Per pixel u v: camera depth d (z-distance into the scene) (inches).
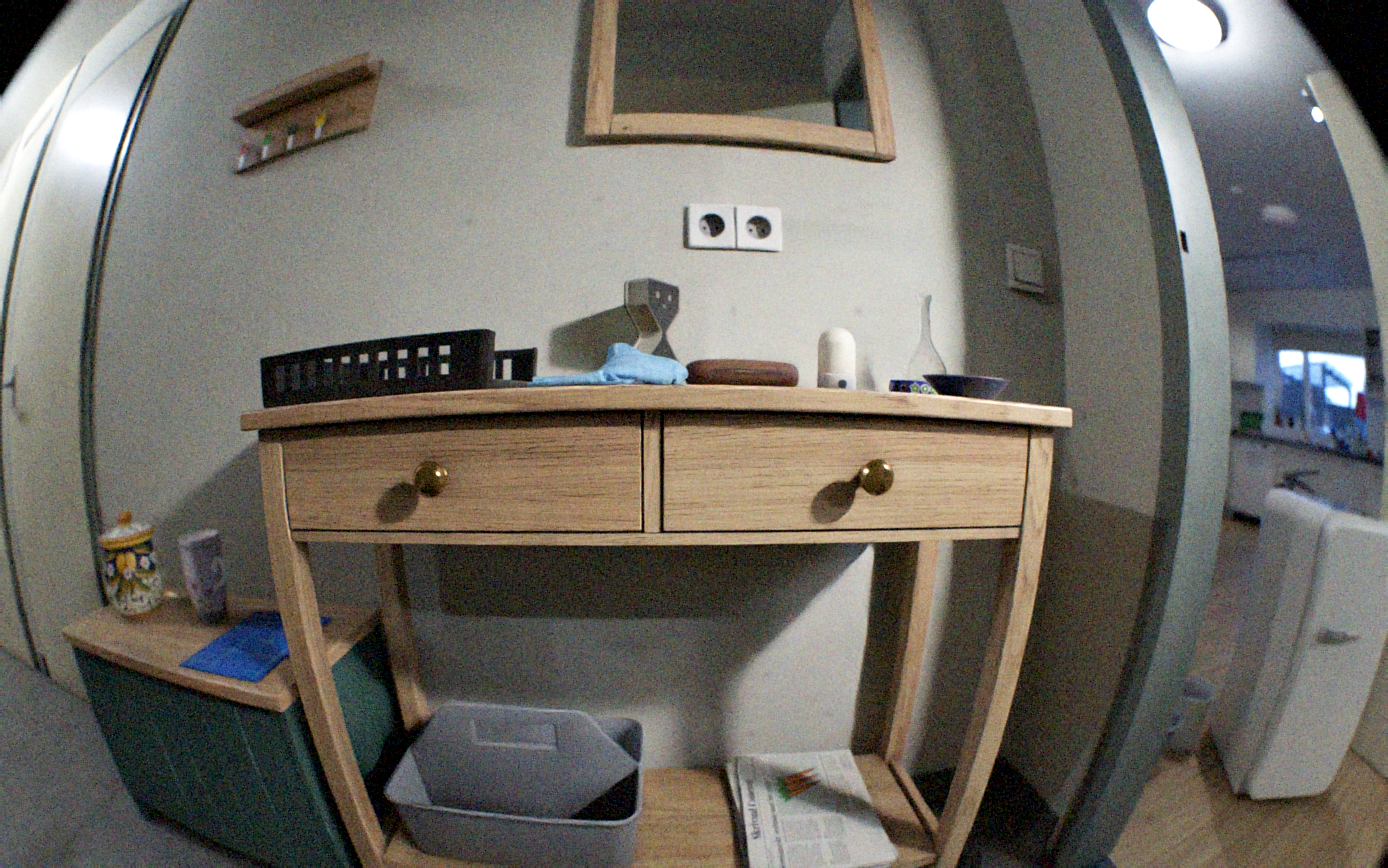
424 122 28.09
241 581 33.48
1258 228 74.95
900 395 19.42
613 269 30.83
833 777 32.76
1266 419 126.99
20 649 32.78
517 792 29.13
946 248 31.02
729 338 31.85
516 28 26.88
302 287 29.81
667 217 30.32
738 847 27.84
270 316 30.00
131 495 31.60
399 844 25.58
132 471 31.21
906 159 29.77
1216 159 59.10
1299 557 23.26
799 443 20.29
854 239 30.85
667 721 36.36
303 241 29.14
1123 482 27.25
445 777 28.85
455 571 33.88
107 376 29.29
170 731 22.15
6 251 21.07
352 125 27.08
